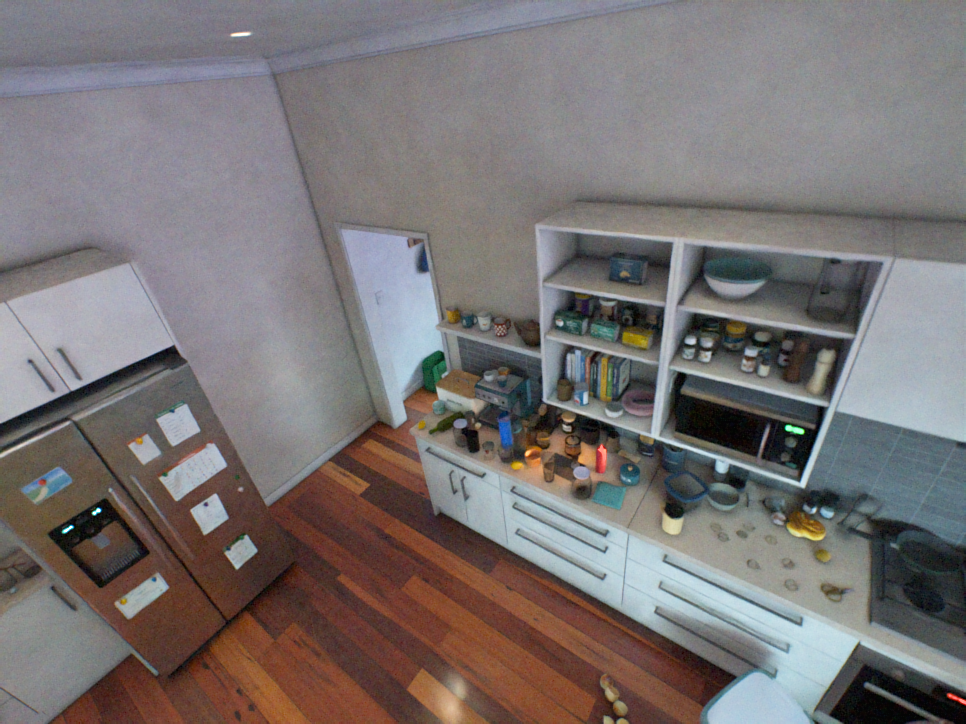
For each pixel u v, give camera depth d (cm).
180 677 273.8
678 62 171.2
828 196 164.7
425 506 363.5
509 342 271.6
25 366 195.0
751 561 203.7
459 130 241.2
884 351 143.9
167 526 240.8
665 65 174.0
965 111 136.0
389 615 292.1
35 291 192.9
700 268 198.3
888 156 150.4
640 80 181.3
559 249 215.9
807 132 159.4
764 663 218.3
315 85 286.3
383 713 246.8
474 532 338.0
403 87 248.6
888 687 181.8
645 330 204.5
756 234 158.0
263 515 294.3
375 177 295.2
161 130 262.2
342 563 327.9
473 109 230.4
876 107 146.5
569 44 190.0
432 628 282.2
